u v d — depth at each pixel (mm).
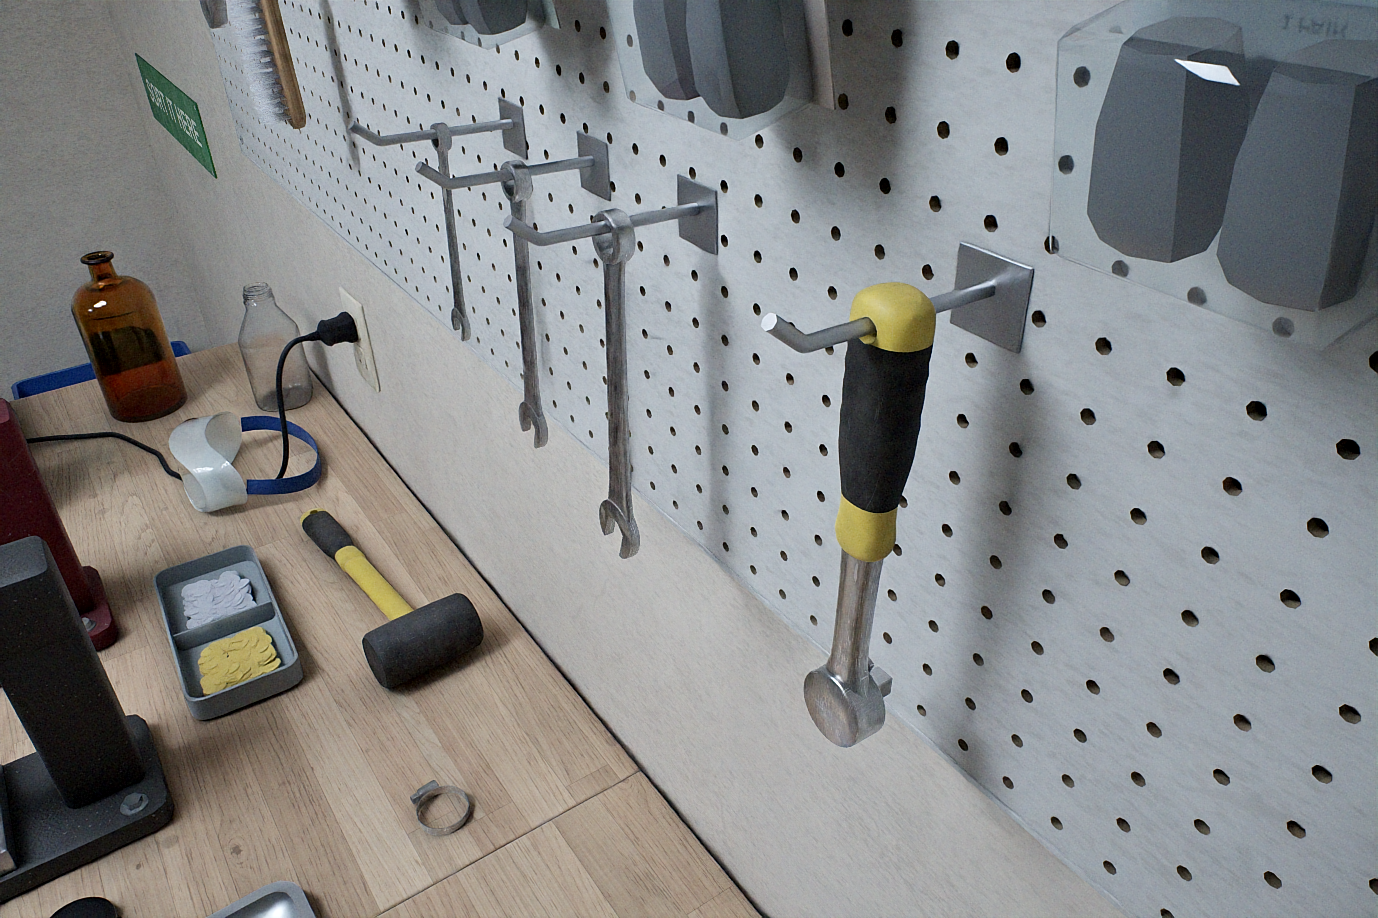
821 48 347
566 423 723
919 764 532
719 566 646
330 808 844
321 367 1476
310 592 1077
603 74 528
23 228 2163
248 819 837
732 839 775
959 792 511
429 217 820
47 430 1374
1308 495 288
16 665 741
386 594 1021
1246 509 305
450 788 850
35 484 942
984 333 367
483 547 1080
